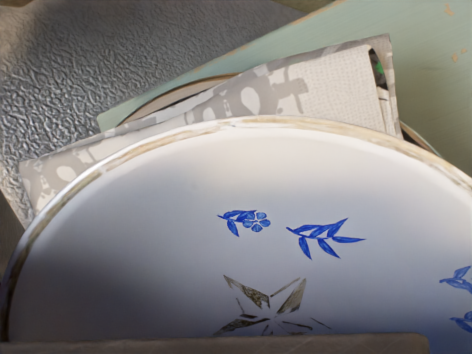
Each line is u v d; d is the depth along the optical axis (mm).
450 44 385
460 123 385
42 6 630
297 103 315
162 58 702
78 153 397
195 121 352
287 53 435
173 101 377
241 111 328
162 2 732
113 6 686
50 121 589
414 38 395
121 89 651
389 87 312
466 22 381
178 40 726
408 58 397
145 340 82
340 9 417
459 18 382
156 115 381
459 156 386
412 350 78
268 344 80
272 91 320
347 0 414
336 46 331
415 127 397
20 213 541
